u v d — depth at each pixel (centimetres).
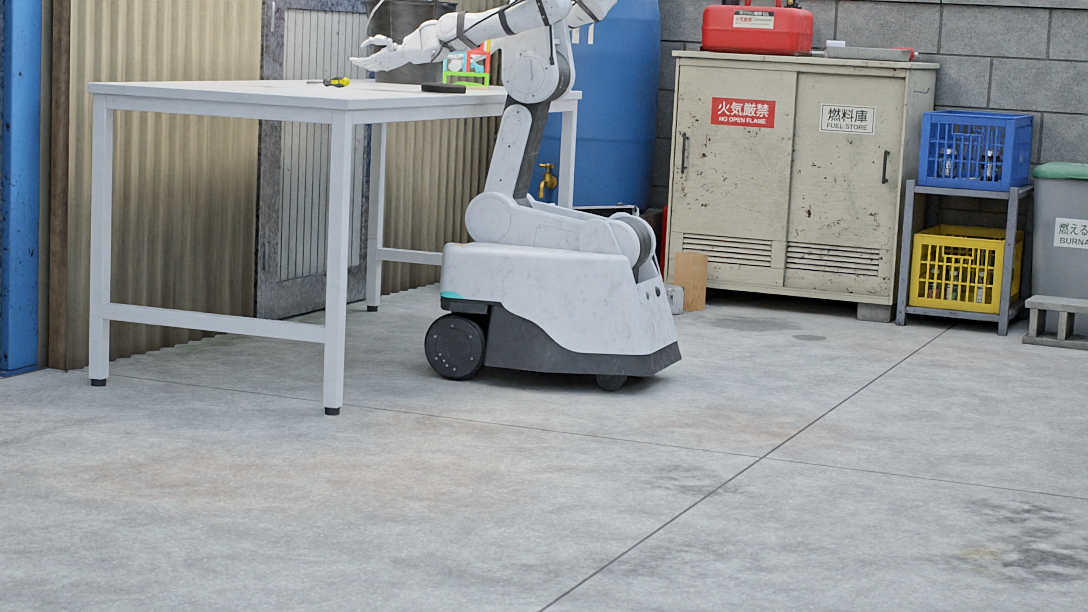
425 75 614.6
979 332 686.8
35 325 525.5
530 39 538.3
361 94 508.3
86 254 532.0
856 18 741.0
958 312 685.4
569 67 551.1
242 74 597.5
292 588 336.3
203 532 369.9
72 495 393.2
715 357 604.2
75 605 320.6
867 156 694.4
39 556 348.3
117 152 537.9
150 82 520.2
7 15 504.3
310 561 353.6
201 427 464.2
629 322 530.1
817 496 424.3
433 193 737.1
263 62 608.0
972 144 730.3
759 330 665.6
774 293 710.0
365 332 619.4
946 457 471.9
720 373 575.5
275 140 619.6
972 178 710.2
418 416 490.0
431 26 538.8
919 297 693.2
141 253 555.4
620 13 720.6
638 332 530.8
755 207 709.6
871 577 361.4
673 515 401.1
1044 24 716.1
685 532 387.7
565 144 633.9
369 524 381.9
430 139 727.7
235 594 331.1
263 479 414.9
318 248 655.4
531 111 545.4
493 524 386.6
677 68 713.8
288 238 635.9
